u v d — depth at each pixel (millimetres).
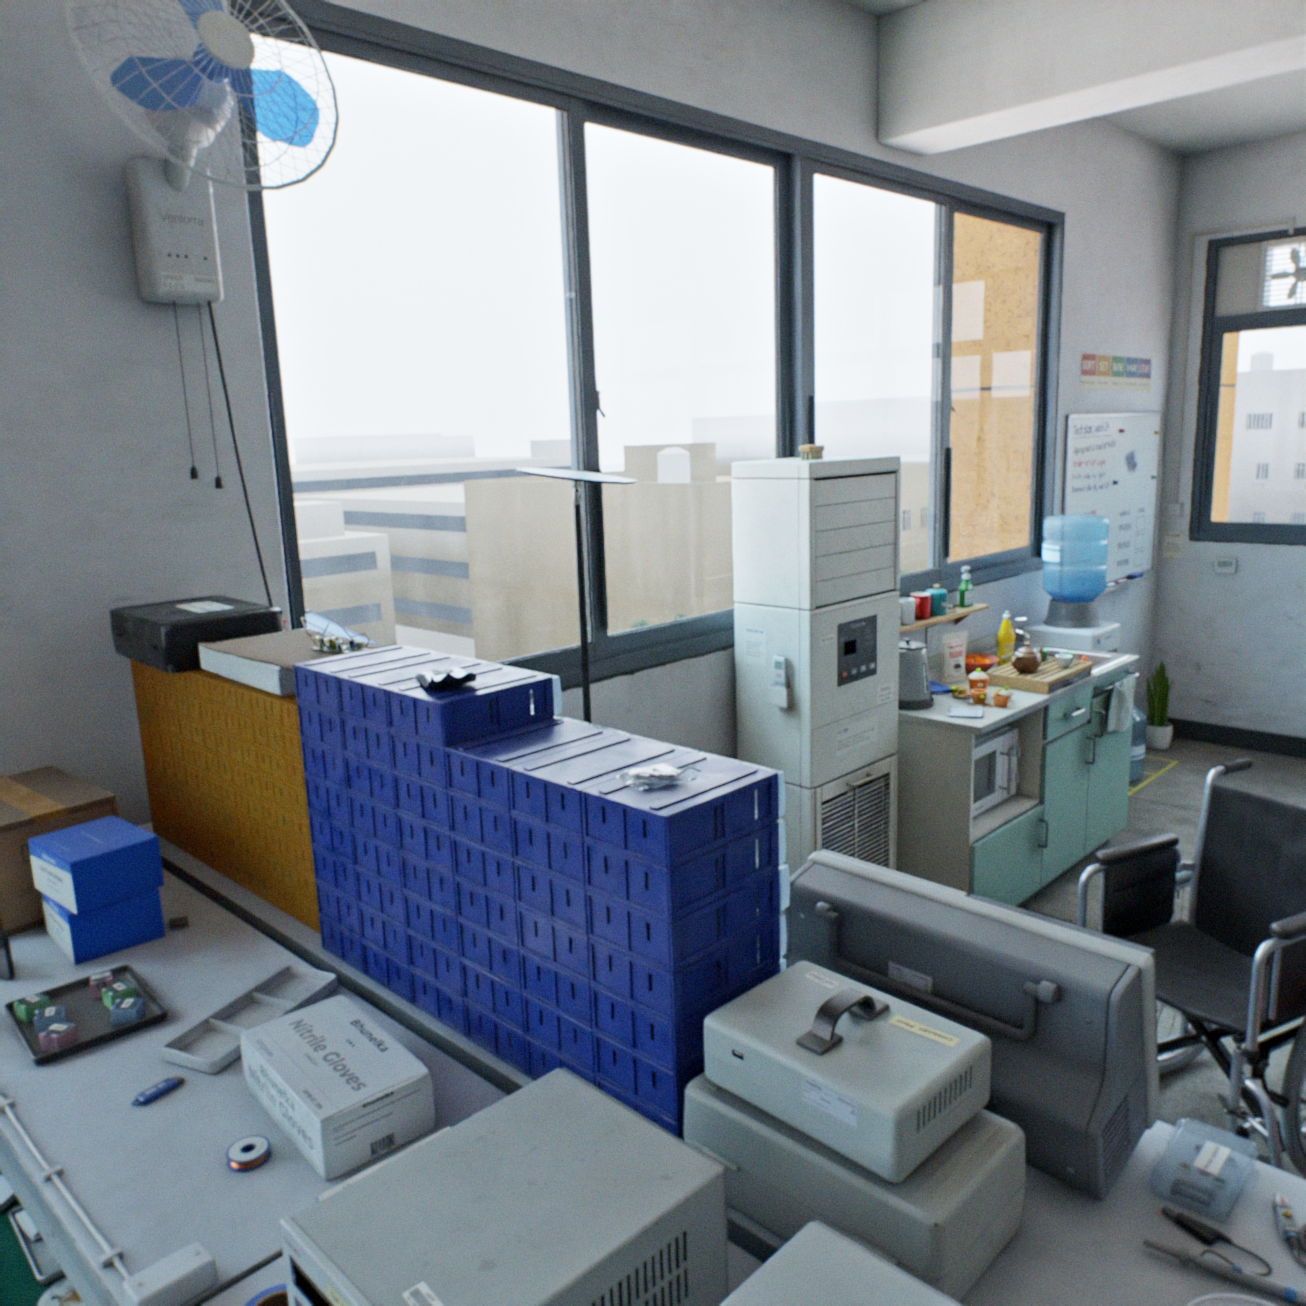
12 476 1822
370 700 1289
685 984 998
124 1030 1276
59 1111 1137
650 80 2904
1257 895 2729
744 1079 935
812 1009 968
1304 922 2318
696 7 2996
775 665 3248
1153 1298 854
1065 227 4777
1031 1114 965
